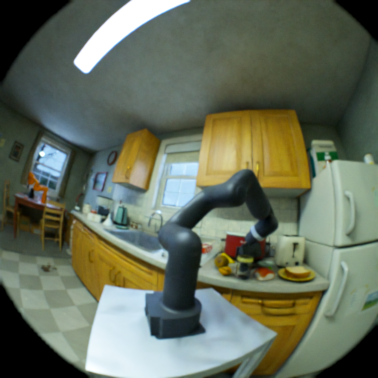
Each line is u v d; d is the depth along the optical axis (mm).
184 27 473
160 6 275
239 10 311
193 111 1335
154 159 1665
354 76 350
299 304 323
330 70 460
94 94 1002
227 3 274
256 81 848
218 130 1077
